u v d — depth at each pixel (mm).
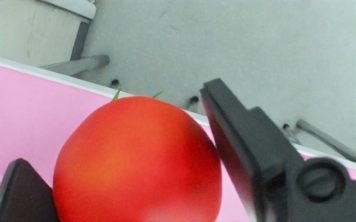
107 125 67
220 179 78
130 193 58
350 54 948
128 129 66
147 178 60
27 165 75
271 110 989
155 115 74
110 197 58
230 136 52
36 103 175
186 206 66
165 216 62
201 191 69
